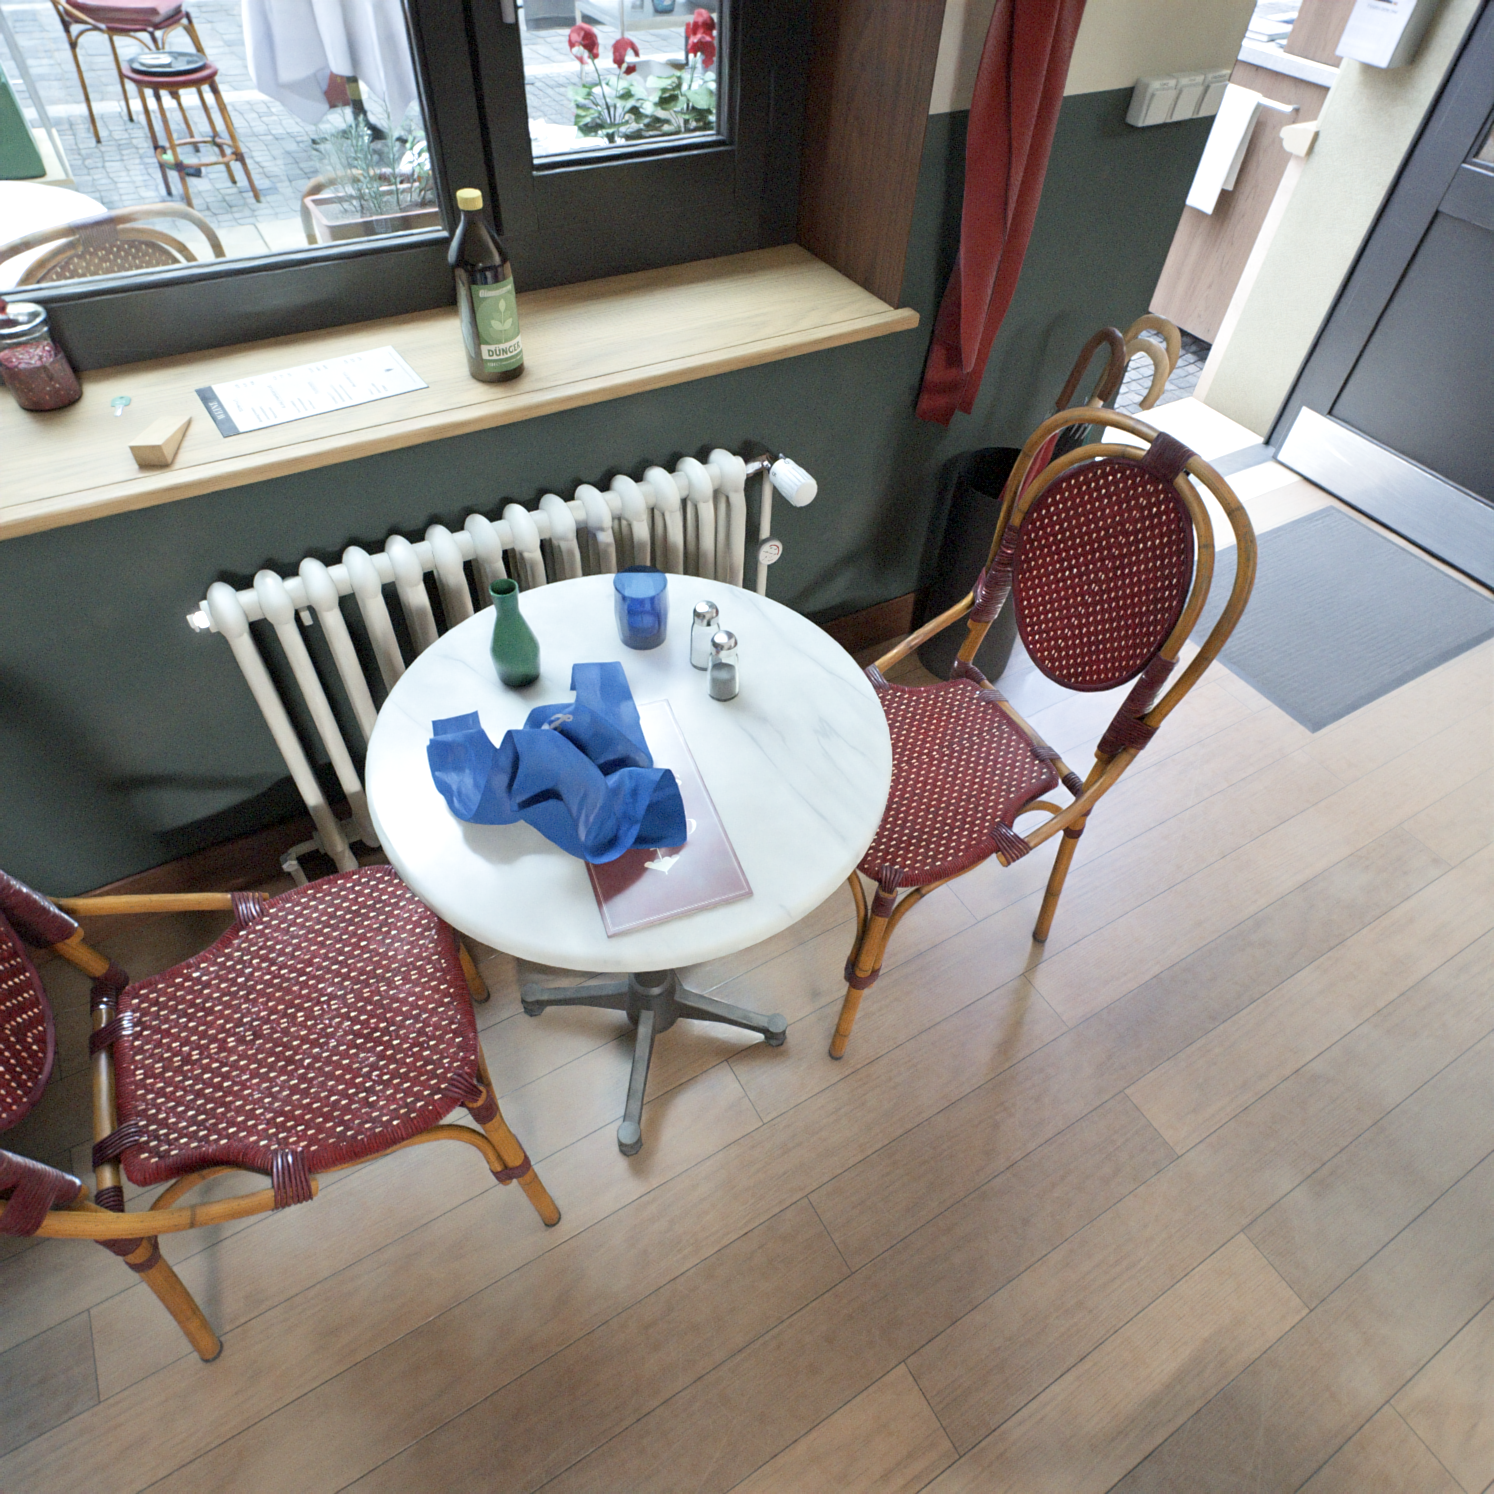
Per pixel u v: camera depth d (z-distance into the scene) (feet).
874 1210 4.784
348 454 4.338
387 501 4.710
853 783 3.471
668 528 5.055
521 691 3.709
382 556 4.467
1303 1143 5.115
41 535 4.017
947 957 5.772
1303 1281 4.661
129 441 4.242
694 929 3.031
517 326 4.640
